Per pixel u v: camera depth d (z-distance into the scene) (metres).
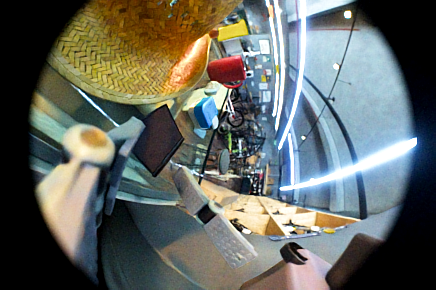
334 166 1.162
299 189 3.404
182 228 0.261
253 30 3.489
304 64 2.185
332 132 1.515
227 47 2.838
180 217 0.369
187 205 0.056
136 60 0.052
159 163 0.103
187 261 0.086
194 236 0.226
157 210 0.327
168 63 0.099
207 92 0.200
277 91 8.004
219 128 2.675
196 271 0.060
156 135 0.100
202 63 0.123
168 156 0.118
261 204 1.697
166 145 0.116
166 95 0.105
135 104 0.070
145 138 0.085
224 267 0.084
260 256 0.120
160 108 0.102
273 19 2.082
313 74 1.871
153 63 0.075
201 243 0.189
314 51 1.166
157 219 0.244
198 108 0.155
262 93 5.270
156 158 0.099
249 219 0.791
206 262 0.097
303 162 3.635
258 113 11.687
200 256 0.118
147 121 0.086
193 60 0.135
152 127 0.093
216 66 0.196
